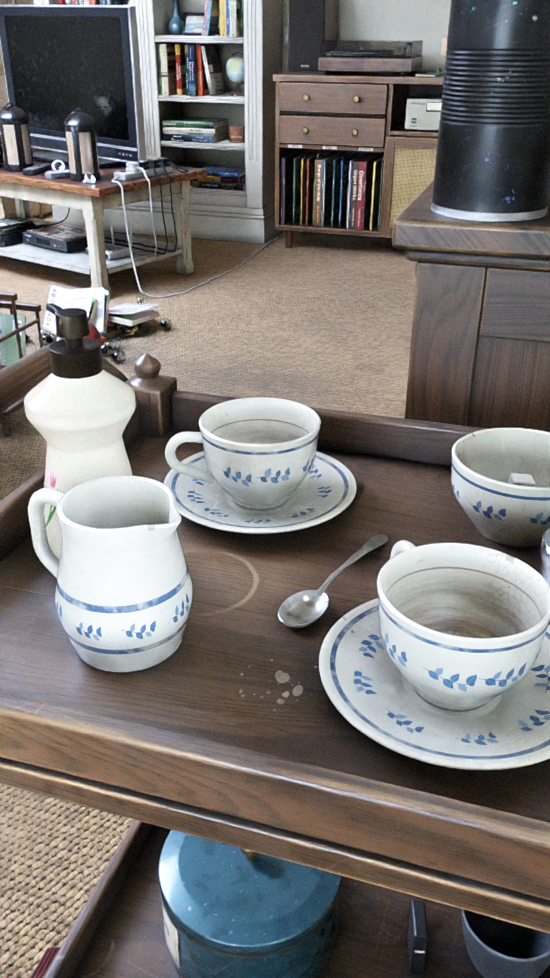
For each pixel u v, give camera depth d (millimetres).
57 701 480
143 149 3715
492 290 764
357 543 626
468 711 468
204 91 4450
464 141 718
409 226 746
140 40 4389
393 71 4004
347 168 4367
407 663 445
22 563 601
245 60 4280
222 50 4603
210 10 4246
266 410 687
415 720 454
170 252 3940
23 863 1221
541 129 707
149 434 785
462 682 433
